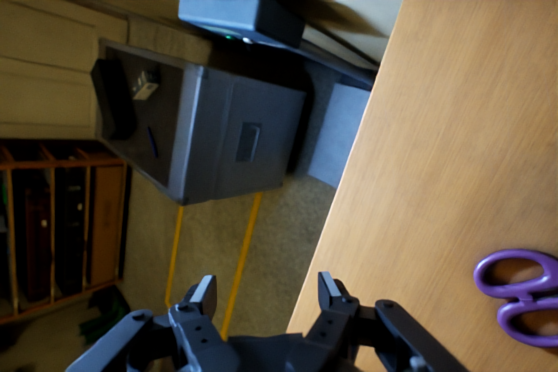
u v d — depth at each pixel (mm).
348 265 276
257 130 992
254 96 969
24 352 2550
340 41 661
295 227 1412
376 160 249
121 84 1079
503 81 189
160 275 2355
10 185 1872
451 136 211
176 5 814
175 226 2128
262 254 1575
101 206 2398
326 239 289
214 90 839
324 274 175
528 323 193
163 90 911
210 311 161
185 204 917
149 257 2451
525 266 191
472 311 213
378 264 257
